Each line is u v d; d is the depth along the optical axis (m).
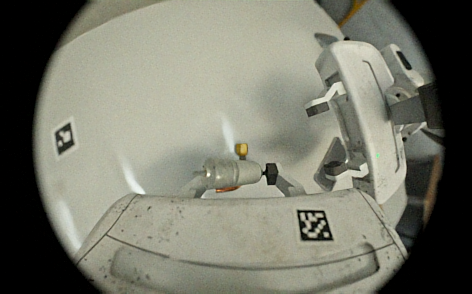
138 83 0.233
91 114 0.201
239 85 0.281
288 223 0.061
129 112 0.223
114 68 0.223
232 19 0.306
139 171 0.214
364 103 0.100
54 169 0.164
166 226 0.060
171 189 0.224
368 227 0.050
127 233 0.054
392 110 0.089
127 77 0.228
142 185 0.212
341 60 0.101
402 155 0.100
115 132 0.211
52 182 0.158
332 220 0.059
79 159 0.185
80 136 0.190
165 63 0.251
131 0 0.248
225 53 0.285
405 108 0.078
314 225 0.058
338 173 0.106
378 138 0.099
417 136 0.745
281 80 0.308
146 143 0.224
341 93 0.107
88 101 0.202
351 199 0.068
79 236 0.159
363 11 0.706
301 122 0.304
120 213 0.063
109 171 0.200
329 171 0.112
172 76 0.251
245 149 0.241
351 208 0.062
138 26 0.245
